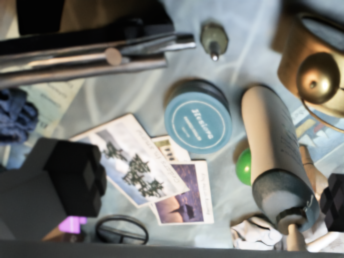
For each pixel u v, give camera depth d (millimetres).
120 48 181
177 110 378
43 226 85
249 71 395
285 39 372
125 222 577
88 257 56
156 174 490
